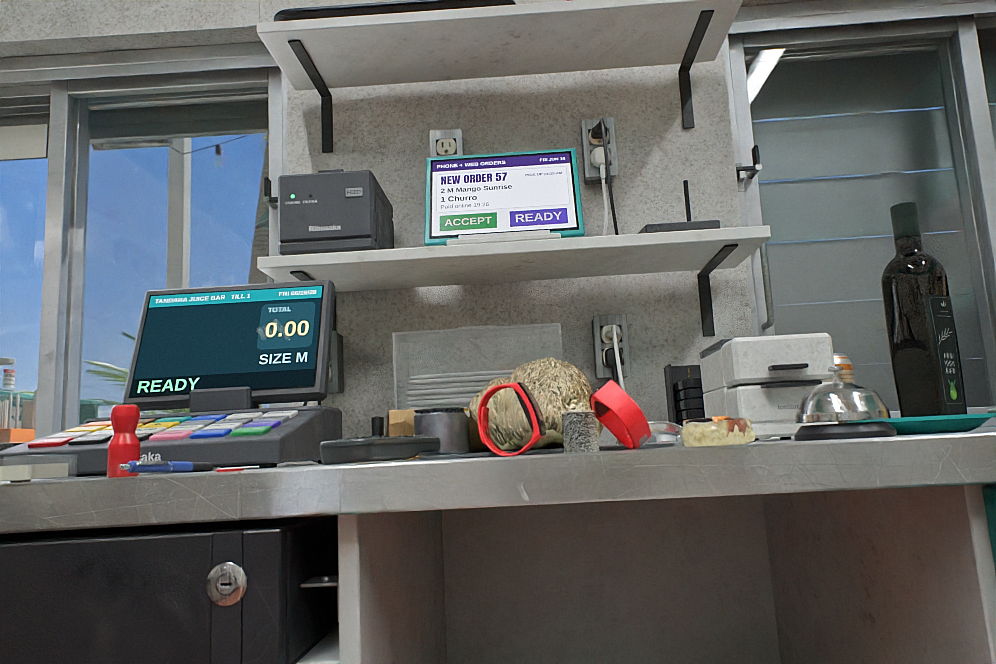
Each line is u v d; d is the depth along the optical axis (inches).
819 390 27.10
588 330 50.29
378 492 24.34
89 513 24.64
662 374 49.61
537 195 46.35
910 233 38.66
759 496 47.57
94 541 24.48
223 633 23.84
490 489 24.20
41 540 25.27
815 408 26.61
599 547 47.48
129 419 27.35
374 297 51.30
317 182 44.10
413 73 51.26
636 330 50.15
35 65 57.35
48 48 56.69
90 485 24.79
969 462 23.71
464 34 46.81
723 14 46.20
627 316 50.33
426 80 52.31
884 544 31.16
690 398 43.55
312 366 39.06
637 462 24.14
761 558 46.96
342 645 25.14
